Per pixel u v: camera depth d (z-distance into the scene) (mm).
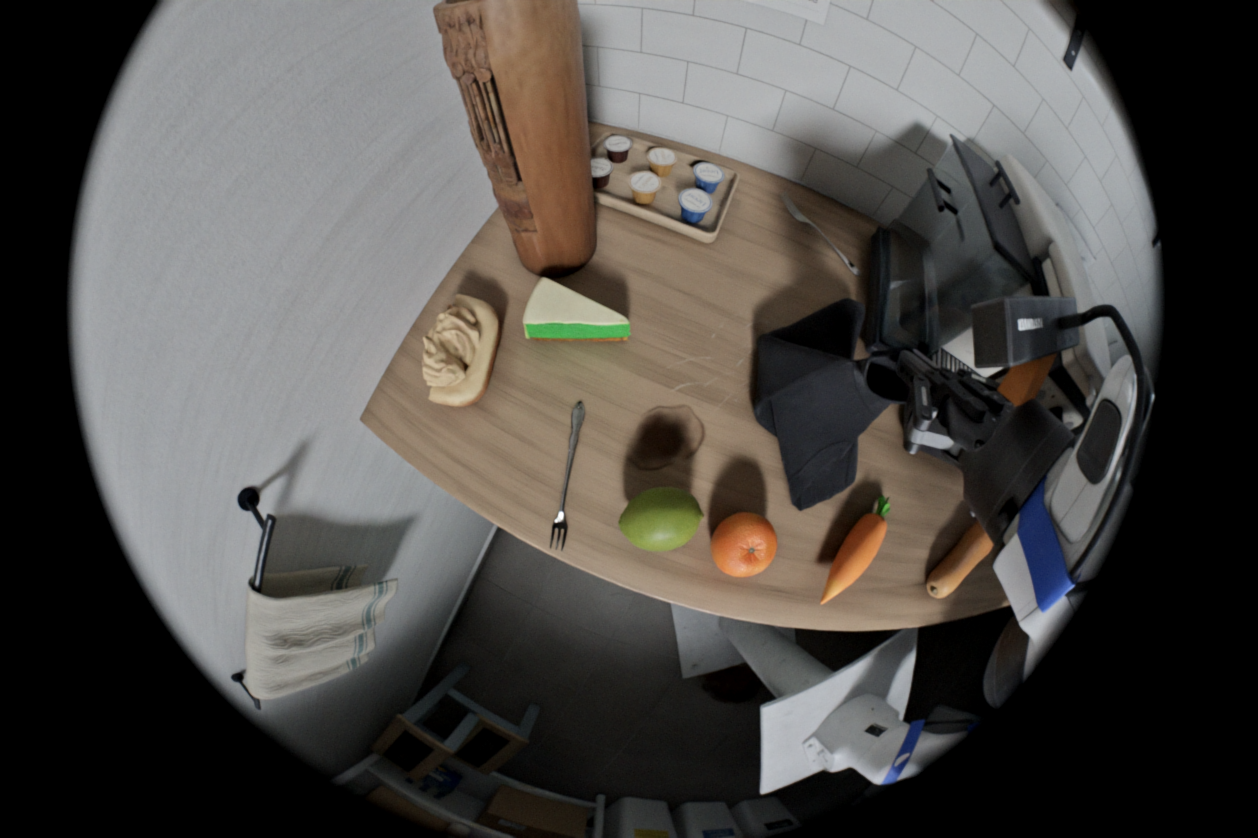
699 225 440
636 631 814
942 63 205
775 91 387
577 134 259
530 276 410
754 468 300
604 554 265
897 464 283
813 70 331
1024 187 150
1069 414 85
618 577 254
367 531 355
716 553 235
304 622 148
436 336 315
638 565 259
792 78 357
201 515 87
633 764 438
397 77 224
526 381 348
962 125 246
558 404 336
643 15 366
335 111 183
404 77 231
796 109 394
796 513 274
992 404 112
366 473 347
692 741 505
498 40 160
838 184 457
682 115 493
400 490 431
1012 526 53
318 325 243
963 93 212
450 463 304
